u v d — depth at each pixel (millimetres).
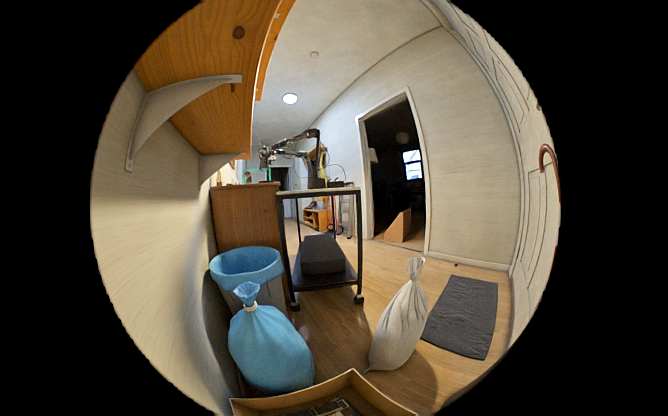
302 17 625
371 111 1843
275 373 167
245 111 291
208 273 452
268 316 280
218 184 690
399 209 5704
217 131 344
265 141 4485
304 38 995
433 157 1174
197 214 455
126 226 64
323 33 928
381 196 6649
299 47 1154
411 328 265
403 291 349
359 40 1028
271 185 814
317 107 2871
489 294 374
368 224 2207
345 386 223
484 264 670
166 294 136
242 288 284
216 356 181
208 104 208
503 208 541
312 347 477
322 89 2224
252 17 50
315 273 897
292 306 758
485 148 642
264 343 208
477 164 755
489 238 667
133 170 84
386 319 325
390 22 588
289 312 755
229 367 195
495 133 498
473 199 834
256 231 780
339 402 143
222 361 188
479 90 464
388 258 1455
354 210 2457
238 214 728
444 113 929
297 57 1351
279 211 727
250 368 149
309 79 1906
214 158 525
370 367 302
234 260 609
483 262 685
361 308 762
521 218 324
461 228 954
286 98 2311
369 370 303
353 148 2317
